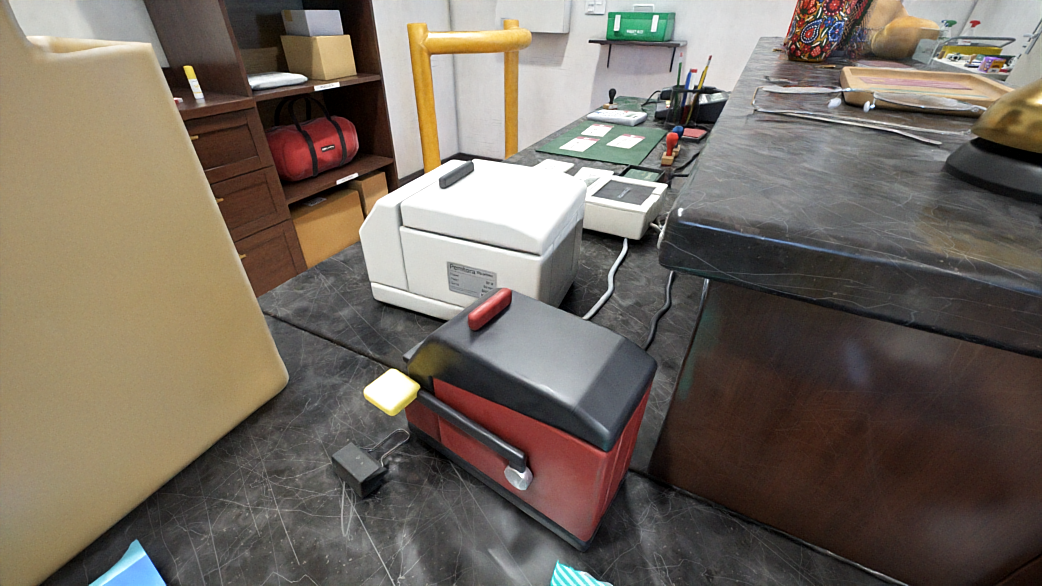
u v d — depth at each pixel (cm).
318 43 171.6
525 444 22.5
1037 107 17.9
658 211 62.7
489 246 35.2
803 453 22.4
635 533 25.8
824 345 19.0
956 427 18.2
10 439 20.6
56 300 20.8
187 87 160.0
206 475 28.8
